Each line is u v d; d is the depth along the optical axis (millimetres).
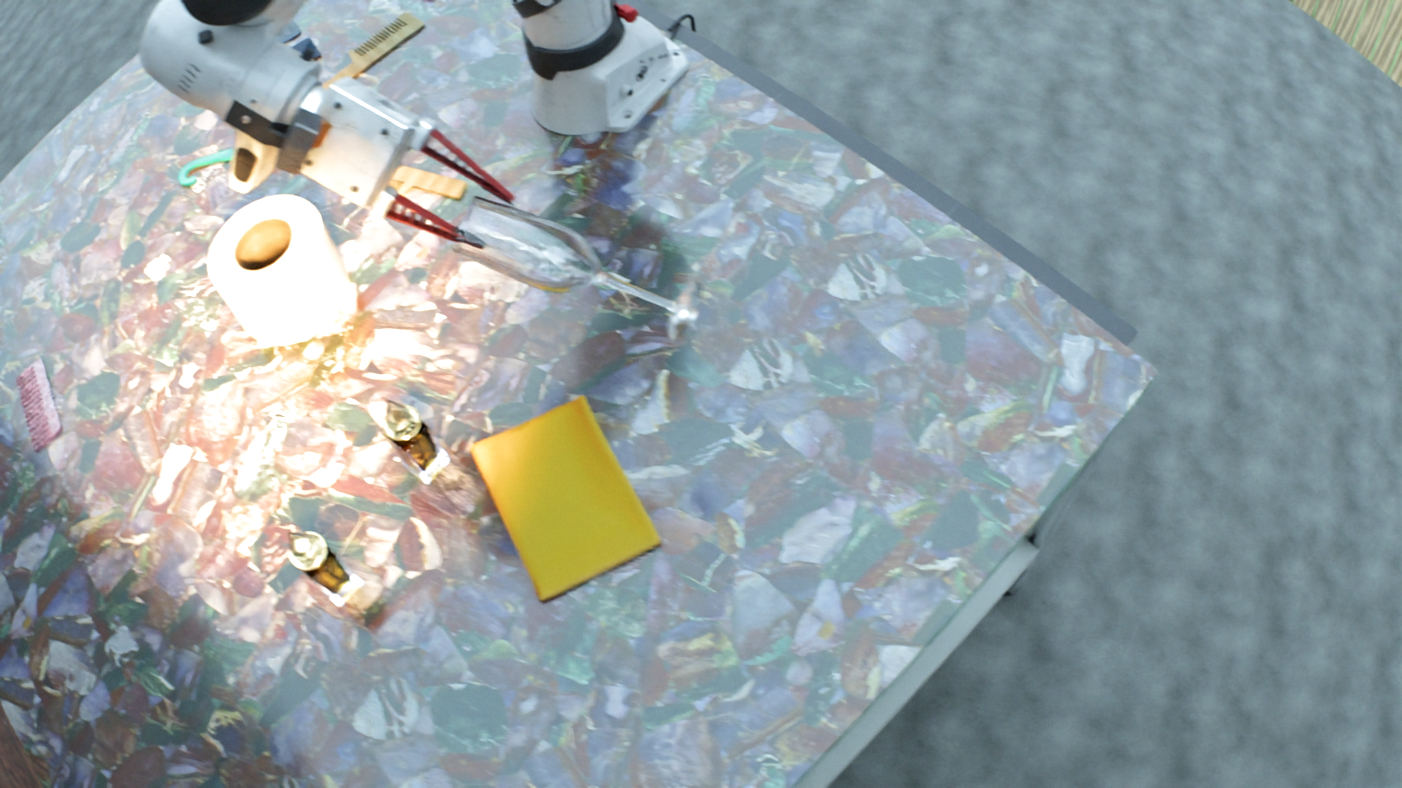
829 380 1192
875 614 1067
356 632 1075
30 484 1170
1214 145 2291
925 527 1108
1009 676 1754
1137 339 2050
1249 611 1778
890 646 1050
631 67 1347
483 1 1524
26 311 1304
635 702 1034
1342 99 2381
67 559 1120
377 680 1050
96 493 1161
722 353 1214
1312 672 1712
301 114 806
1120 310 2083
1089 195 2223
